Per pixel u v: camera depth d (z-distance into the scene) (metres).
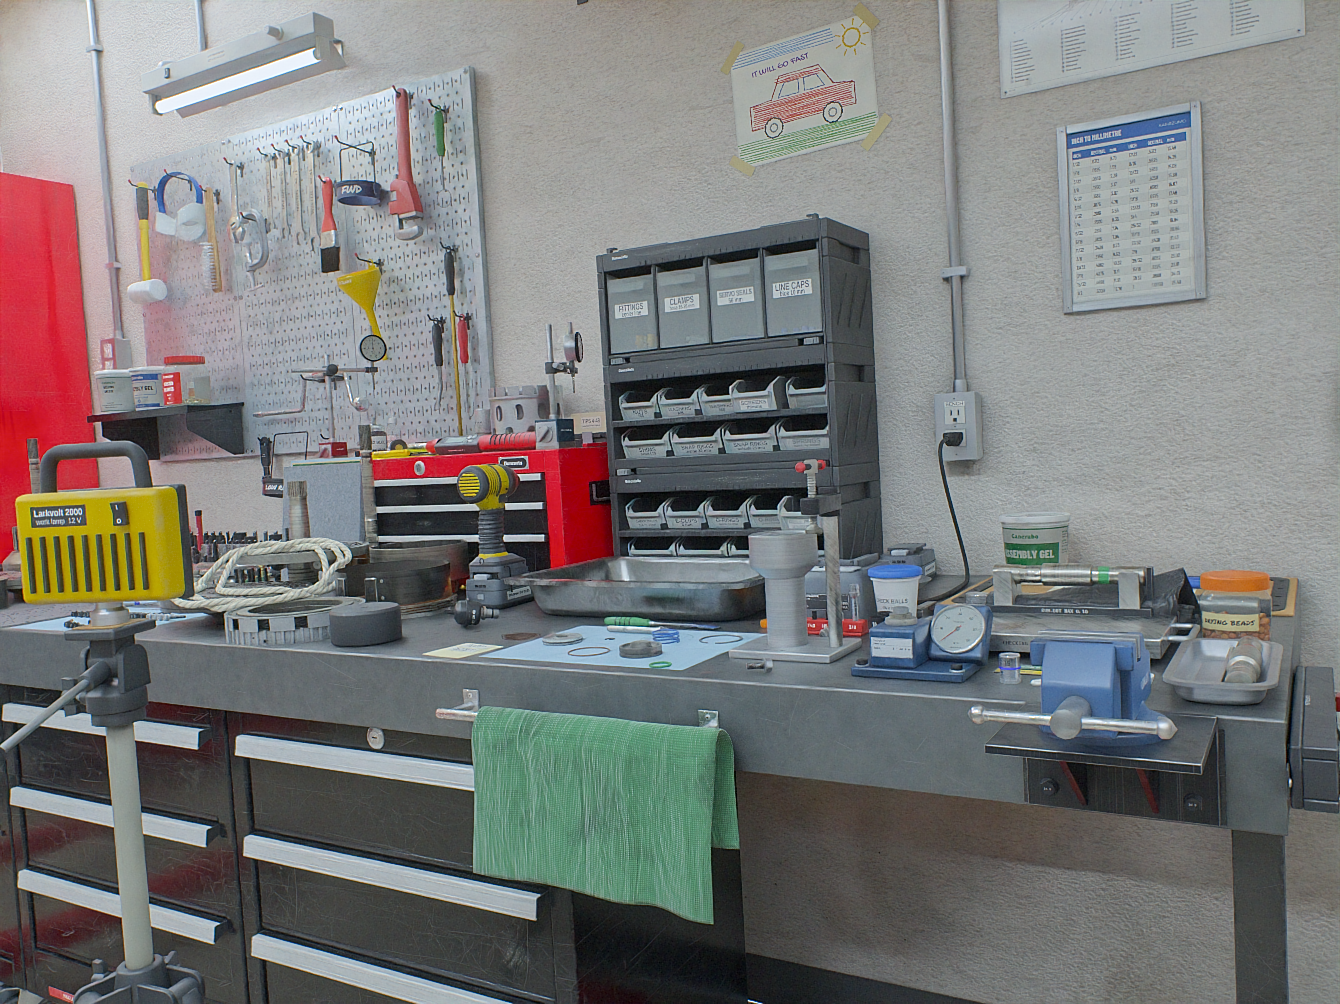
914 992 2.022
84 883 1.930
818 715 1.129
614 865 1.200
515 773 1.263
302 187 2.659
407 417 2.540
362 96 2.560
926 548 1.915
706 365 1.920
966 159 1.859
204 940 1.728
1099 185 1.748
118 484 3.169
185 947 1.800
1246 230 1.654
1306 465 1.638
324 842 1.601
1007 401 1.855
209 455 2.918
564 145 2.279
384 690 1.451
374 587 1.758
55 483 1.043
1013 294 1.836
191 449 2.985
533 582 1.669
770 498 2.003
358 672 1.474
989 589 1.705
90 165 3.118
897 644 1.142
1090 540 1.804
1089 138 1.750
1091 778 0.985
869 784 1.106
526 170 2.334
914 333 1.929
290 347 2.724
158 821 1.773
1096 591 1.346
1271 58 1.620
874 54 1.926
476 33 2.374
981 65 1.834
